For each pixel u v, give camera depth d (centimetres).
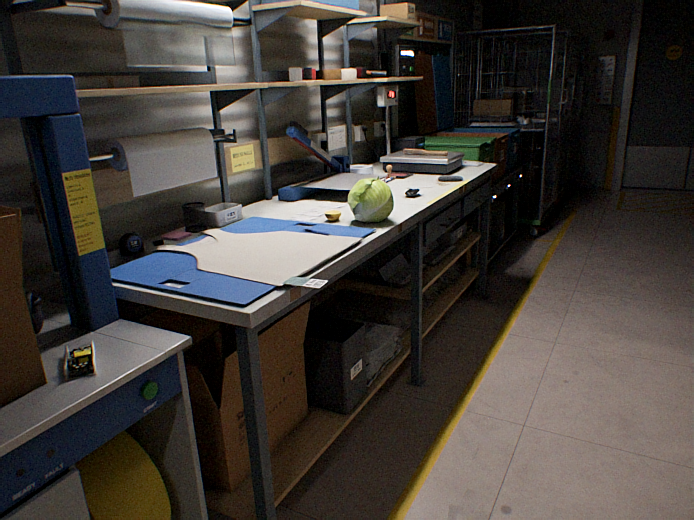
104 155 157.1
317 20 265.7
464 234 333.8
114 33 178.1
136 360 121.3
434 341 292.1
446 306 291.3
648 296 338.6
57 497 104.7
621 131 617.0
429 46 424.0
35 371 110.6
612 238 457.5
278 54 256.0
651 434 211.1
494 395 240.8
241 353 134.8
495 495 183.7
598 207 562.4
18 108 114.0
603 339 286.9
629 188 643.7
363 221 197.7
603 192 630.1
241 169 230.2
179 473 145.3
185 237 191.3
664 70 592.2
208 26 168.2
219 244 177.0
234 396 159.1
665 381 246.3
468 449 206.8
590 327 300.9
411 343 246.8
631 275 374.0
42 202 153.5
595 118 626.7
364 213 194.4
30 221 161.6
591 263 400.4
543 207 501.7
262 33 245.1
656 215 523.1
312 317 216.5
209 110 221.0
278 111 261.7
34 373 110.5
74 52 166.4
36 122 122.2
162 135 173.0
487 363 267.6
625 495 181.4
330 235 182.7
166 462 146.7
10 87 112.1
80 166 128.2
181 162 178.7
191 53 208.0
